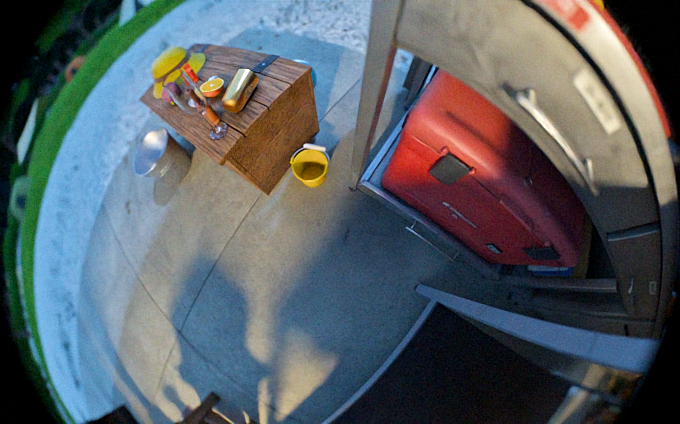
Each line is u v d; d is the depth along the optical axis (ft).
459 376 1.560
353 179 2.365
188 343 2.318
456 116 1.061
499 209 1.210
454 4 0.323
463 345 1.647
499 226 1.392
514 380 1.447
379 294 2.507
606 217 0.370
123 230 2.703
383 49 0.674
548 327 0.520
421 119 1.078
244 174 1.868
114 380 1.837
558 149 0.463
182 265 2.585
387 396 1.554
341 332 2.409
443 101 1.070
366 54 0.749
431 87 1.114
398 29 0.542
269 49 3.522
